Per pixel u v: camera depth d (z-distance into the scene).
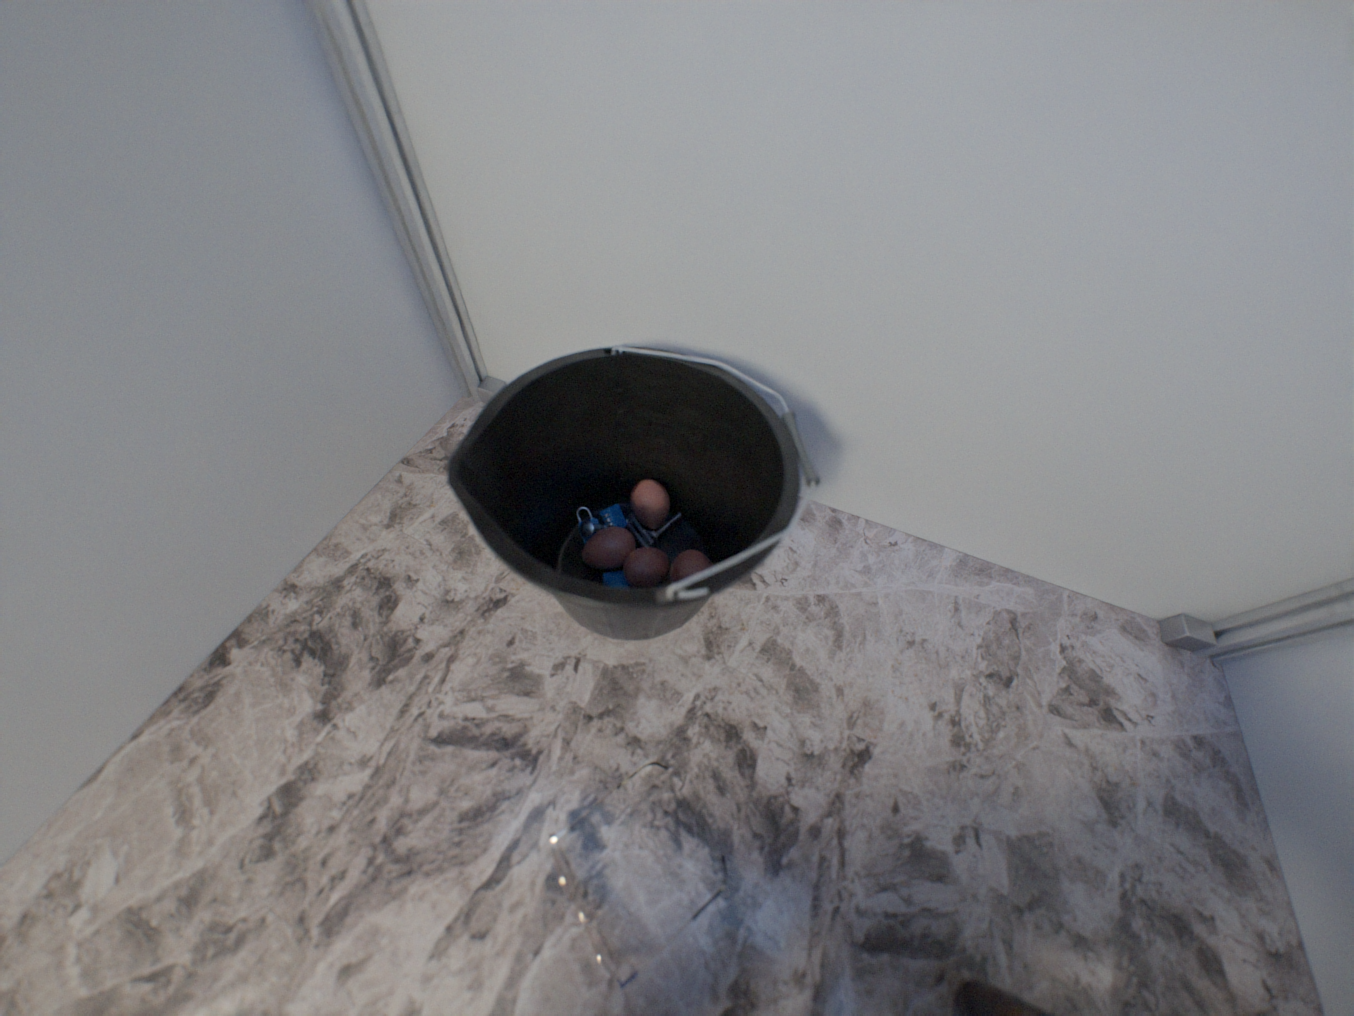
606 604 0.357
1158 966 0.469
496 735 0.539
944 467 0.614
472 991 0.423
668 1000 0.429
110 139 0.348
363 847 0.474
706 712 0.570
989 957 0.463
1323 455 0.442
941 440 0.584
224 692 0.542
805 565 0.696
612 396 0.561
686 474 0.641
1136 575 0.638
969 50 0.326
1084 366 0.457
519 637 0.604
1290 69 0.285
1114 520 0.582
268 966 0.422
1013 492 0.605
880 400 0.571
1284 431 0.438
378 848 0.474
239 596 0.572
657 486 0.638
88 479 0.404
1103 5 0.292
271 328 0.498
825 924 0.468
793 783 0.535
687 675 0.593
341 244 0.536
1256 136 0.310
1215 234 0.353
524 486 0.535
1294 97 0.293
